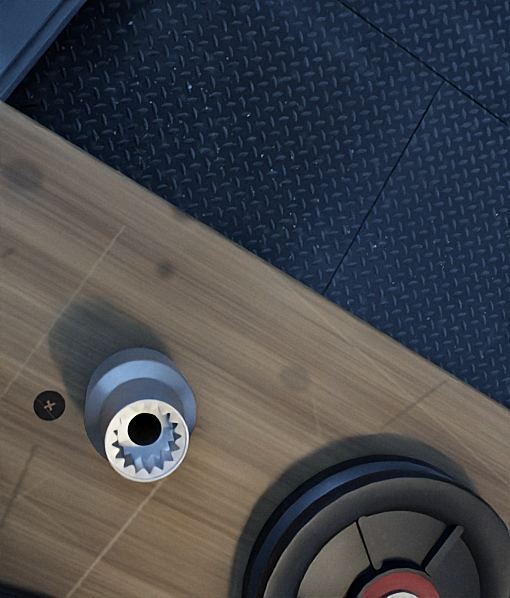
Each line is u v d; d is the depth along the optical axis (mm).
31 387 191
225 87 1092
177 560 204
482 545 205
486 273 1226
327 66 1128
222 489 206
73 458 195
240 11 1088
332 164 1143
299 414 209
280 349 206
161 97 1071
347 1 1126
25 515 193
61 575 197
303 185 1135
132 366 175
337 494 193
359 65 1140
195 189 1095
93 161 190
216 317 201
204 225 199
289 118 1120
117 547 200
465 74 1184
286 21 1106
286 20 1106
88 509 197
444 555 203
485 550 205
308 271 1149
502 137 1210
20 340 189
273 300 204
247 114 1104
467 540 207
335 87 1134
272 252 1133
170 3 1062
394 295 1189
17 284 188
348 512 193
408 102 1165
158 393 162
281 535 202
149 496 201
